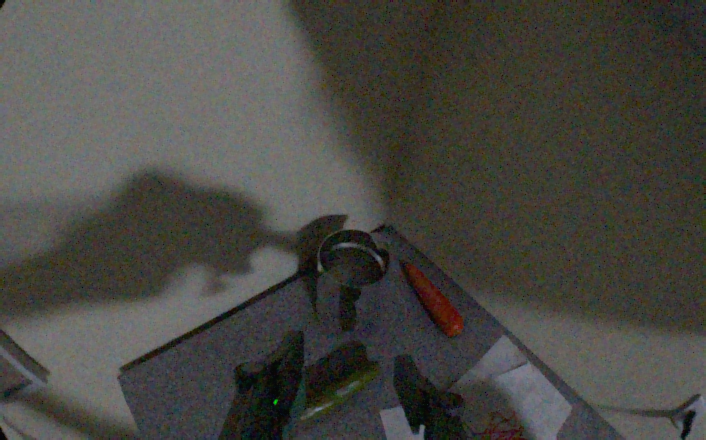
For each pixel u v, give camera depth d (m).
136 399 0.301
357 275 0.477
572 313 0.376
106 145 0.192
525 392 0.401
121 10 0.132
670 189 0.208
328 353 0.429
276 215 0.413
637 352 0.284
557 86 0.288
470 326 0.491
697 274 0.186
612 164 0.268
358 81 0.360
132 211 0.248
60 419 0.243
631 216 0.265
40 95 0.113
